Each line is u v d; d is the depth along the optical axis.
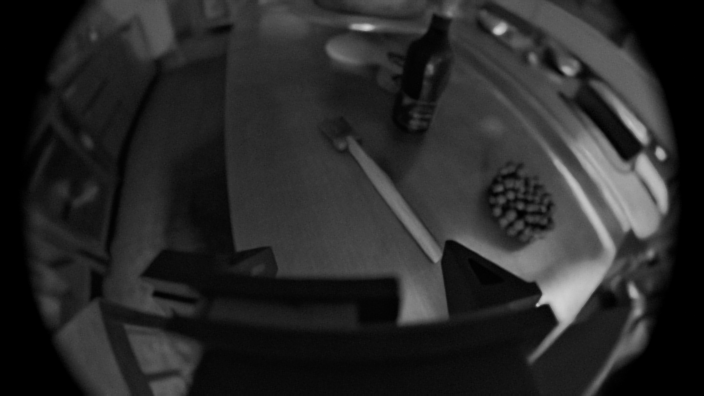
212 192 1.276
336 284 0.059
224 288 0.057
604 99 0.411
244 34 0.516
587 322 0.294
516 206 0.237
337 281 0.060
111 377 0.151
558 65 0.613
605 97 0.406
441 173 0.288
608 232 0.257
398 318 0.060
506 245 0.239
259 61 0.420
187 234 1.125
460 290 0.092
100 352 0.164
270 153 0.287
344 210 0.251
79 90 0.738
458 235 0.243
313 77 0.387
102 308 0.203
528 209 0.231
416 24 0.313
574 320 0.421
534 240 0.227
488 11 2.153
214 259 0.068
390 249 0.231
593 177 0.325
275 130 0.309
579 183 0.309
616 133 0.404
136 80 1.476
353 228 0.241
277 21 0.572
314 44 0.470
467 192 0.275
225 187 1.300
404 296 0.207
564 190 0.295
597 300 0.541
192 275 0.061
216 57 2.225
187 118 1.625
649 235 0.239
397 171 0.284
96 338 0.172
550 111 0.437
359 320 0.060
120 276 0.931
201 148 1.454
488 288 0.080
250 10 0.670
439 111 0.358
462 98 0.390
